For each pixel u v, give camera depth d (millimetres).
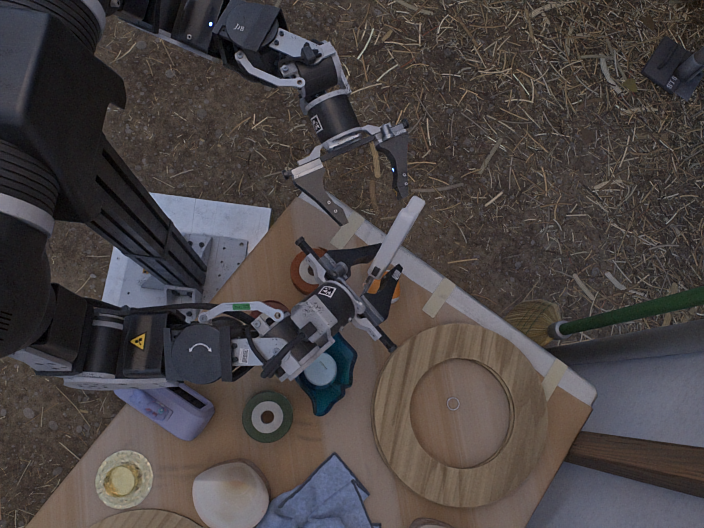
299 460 792
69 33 395
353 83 1773
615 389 955
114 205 582
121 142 1645
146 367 547
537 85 1846
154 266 853
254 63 647
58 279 1533
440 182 1725
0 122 355
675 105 1888
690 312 1714
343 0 1843
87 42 436
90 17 437
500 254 1691
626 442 719
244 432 793
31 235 397
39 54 363
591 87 1867
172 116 1681
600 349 997
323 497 782
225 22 630
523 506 810
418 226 1683
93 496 752
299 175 657
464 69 1830
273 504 760
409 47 1827
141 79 1699
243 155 1676
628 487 749
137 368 546
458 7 1885
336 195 1678
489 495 792
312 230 874
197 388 800
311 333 513
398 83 1791
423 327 857
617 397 931
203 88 1714
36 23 366
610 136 1830
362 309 614
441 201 1710
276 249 861
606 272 1714
